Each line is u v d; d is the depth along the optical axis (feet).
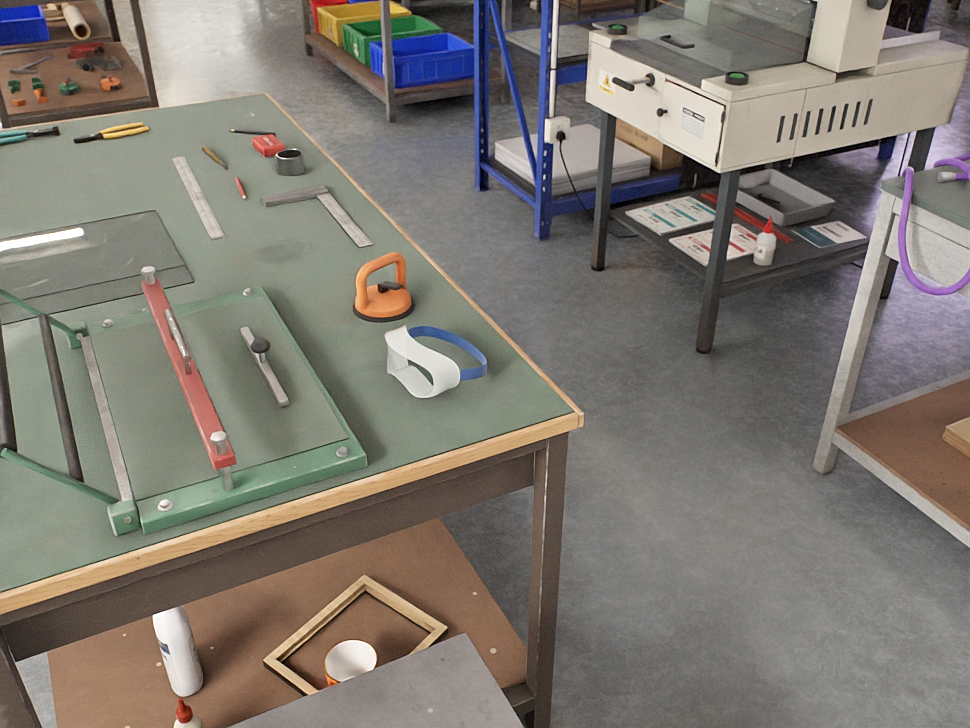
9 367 5.105
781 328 10.609
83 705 5.880
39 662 6.711
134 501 4.023
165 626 5.625
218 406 4.669
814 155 14.076
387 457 4.464
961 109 17.093
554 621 5.663
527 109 17.035
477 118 13.300
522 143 13.450
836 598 7.235
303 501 4.206
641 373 9.837
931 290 6.579
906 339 10.417
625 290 11.345
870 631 6.965
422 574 6.820
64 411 4.297
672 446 8.808
